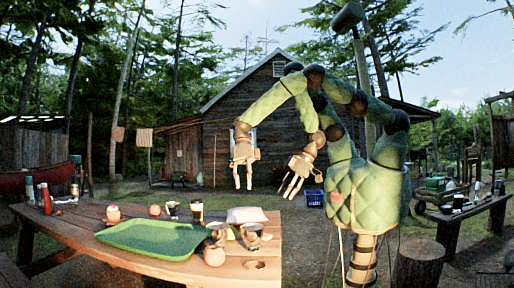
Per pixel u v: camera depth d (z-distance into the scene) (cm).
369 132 88.7
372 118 70.1
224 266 53.4
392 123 68.3
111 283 118.0
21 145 236.2
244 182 758.4
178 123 813.6
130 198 479.1
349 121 759.2
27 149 254.6
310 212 367.2
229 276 47.8
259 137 764.3
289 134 762.5
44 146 310.2
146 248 59.7
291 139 761.4
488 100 321.0
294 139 761.1
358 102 69.1
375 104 68.6
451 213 131.2
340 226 83.7
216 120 771.7
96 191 532.3
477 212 117.5
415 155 632.7
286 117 765.7
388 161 69.6
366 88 89.3
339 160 93.6
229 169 761.4
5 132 223.0
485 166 738.6
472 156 344.1
